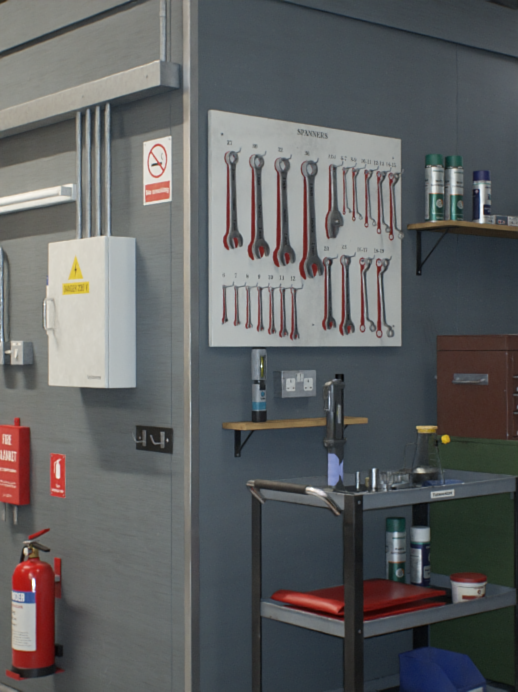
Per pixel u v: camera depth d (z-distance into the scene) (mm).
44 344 4342
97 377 3857
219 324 3707
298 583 3950
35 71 4392
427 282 4354
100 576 4058
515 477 3740
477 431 4102
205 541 3707
